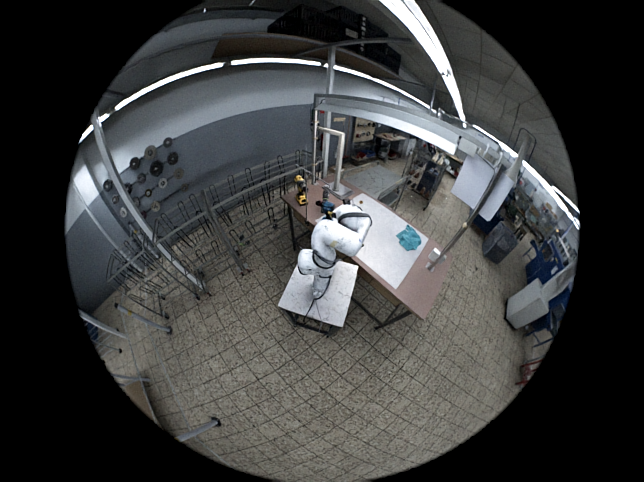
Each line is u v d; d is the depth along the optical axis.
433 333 1.429
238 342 1.344
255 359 1.239
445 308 1.651
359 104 0.846
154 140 1.060
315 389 1.060
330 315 0.879
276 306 1.727
